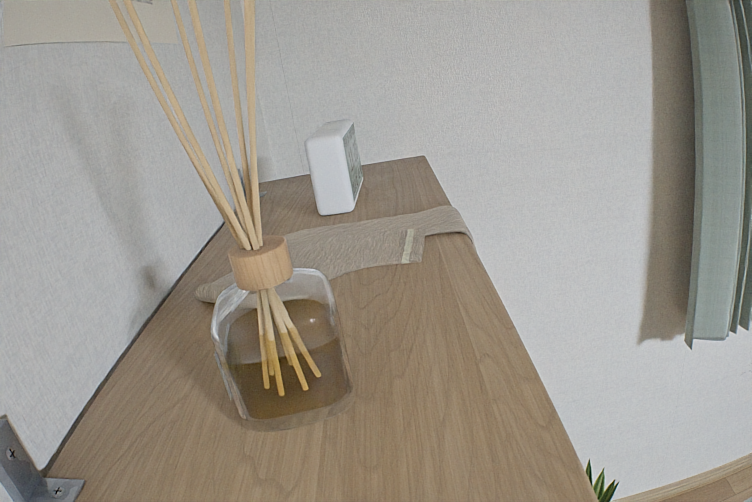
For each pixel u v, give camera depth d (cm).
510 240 116.9
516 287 121.4
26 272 29.0
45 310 30.5
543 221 115.3
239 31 93.3
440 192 64.4
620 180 111.8
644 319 126.0
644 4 96.3
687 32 98.3
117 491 23.9
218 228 68.6
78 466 25.9
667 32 98.6
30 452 25.8
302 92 103.5
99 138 40.3
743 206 98.4
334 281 44.6
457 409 26.7
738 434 145.5
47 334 30.2
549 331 126.4
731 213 99.1
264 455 25.6
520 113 105.9
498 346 31.5
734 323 111.3
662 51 100.3
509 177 111.2
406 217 56.7
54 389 29.8
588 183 112.0
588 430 139.7
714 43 87.5
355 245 50.8
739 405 140.2
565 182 111.8
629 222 115.7
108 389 33.4
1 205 27.0
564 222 115.4
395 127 106.7
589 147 108.8
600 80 103.1
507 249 117.7
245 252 26.1
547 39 99.9
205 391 31.8
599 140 108.2
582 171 110.9
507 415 25.6
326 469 24.1
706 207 102.6
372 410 27.8
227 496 23.1
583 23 98.5
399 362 31.7
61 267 33.0
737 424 143.5
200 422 28.9
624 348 129.2
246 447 26.4
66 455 26.9
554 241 117.2
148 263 47.0
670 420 140.2
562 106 105.3
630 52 100.6
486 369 29.6
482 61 101.7
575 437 140.5
